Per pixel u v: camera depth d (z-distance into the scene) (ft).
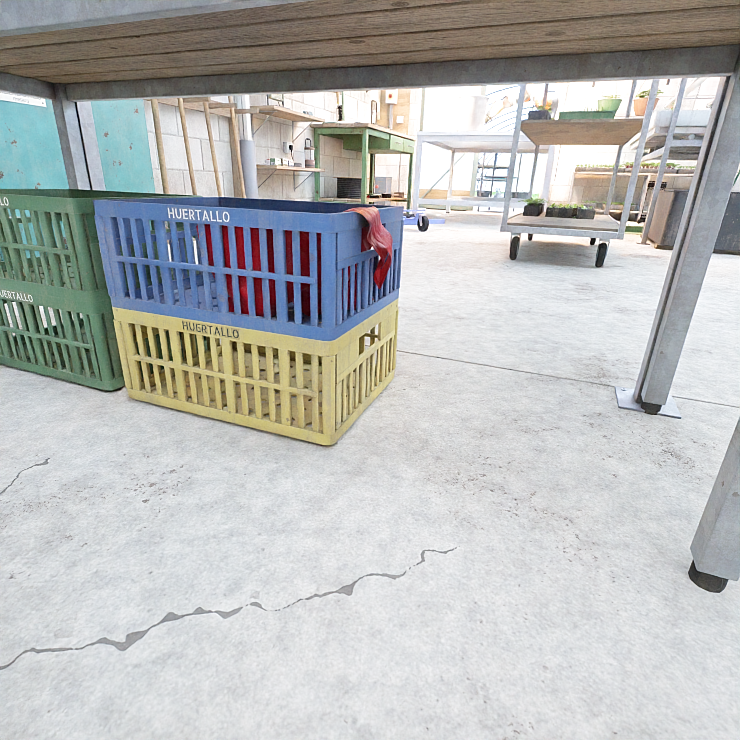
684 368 3.455
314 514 1.821
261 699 1.169
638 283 6.552
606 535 1.762
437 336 3.990
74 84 3.541
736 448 1.389
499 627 1.381
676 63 2.186
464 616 1.412
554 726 1.132
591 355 3.660
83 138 3.773
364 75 2.729
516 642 1.337
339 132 14.026
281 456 2.193
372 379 2.669
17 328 2.874
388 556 1.629
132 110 7.554
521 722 1.138
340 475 2.067
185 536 1.688
